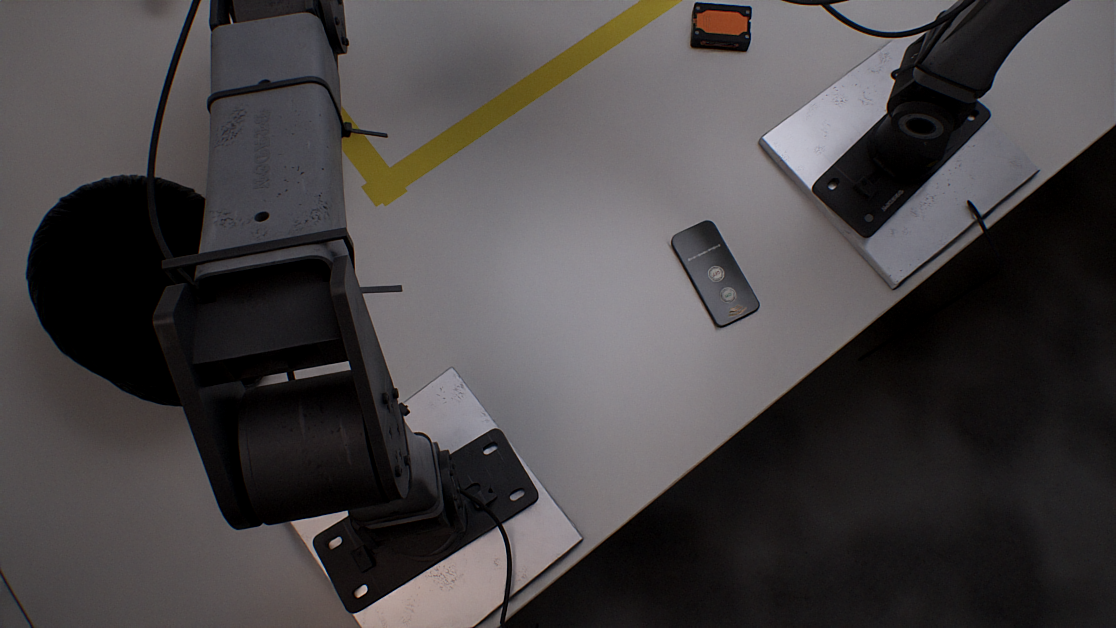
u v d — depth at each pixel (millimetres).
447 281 850
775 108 902
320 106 439
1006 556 1631
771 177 881
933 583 1617
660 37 924
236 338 370
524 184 878
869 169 859
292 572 776
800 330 838
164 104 531
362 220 867
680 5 935
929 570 1623
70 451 804
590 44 922
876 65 901
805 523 1645
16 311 840
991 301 1765
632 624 1595
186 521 788
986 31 641
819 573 1621
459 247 860
